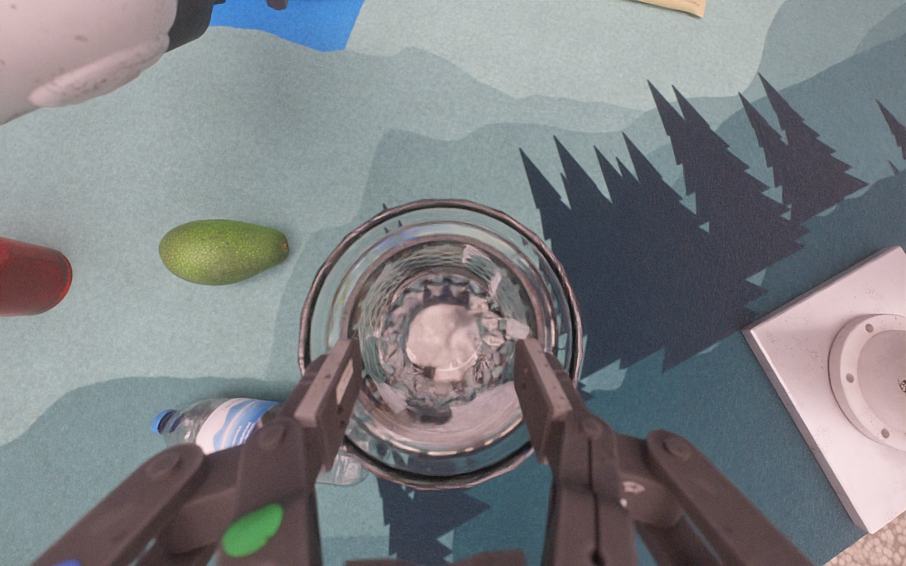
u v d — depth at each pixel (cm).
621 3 35.0
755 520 5.6
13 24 6.2
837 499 27.8
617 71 33.5
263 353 26.7
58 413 25.0
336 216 29.0
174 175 28.7
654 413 28.0
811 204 32.4
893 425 26.3
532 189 30.7
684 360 28.9
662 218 31.1
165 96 29.8
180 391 25.8
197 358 26.3
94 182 28.1
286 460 6.3
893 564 99.9
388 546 25.0
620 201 31.1
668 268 30.3
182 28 17.2
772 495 27.5
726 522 5.5
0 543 23.4
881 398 25.9
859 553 99.7
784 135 33.5
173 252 21.9
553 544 5.1
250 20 31.7
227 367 26.4
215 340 26.6
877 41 36.4
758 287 30.5
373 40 32.2
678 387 28.5
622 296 29.5
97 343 26.0
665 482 6.5
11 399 25.0
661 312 29.5
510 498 26.1
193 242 22.0
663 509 6.9
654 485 6.7
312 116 30.5
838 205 32.6
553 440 8.1
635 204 31.1
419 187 30.0
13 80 7.1
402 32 32.6
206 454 6.9
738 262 30.8
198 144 29.3
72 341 25.9
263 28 31.7
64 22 6.6
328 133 30.3
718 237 31.1
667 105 33.2
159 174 28.6
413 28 32.8
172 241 21.9
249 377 26.3
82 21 6.8
